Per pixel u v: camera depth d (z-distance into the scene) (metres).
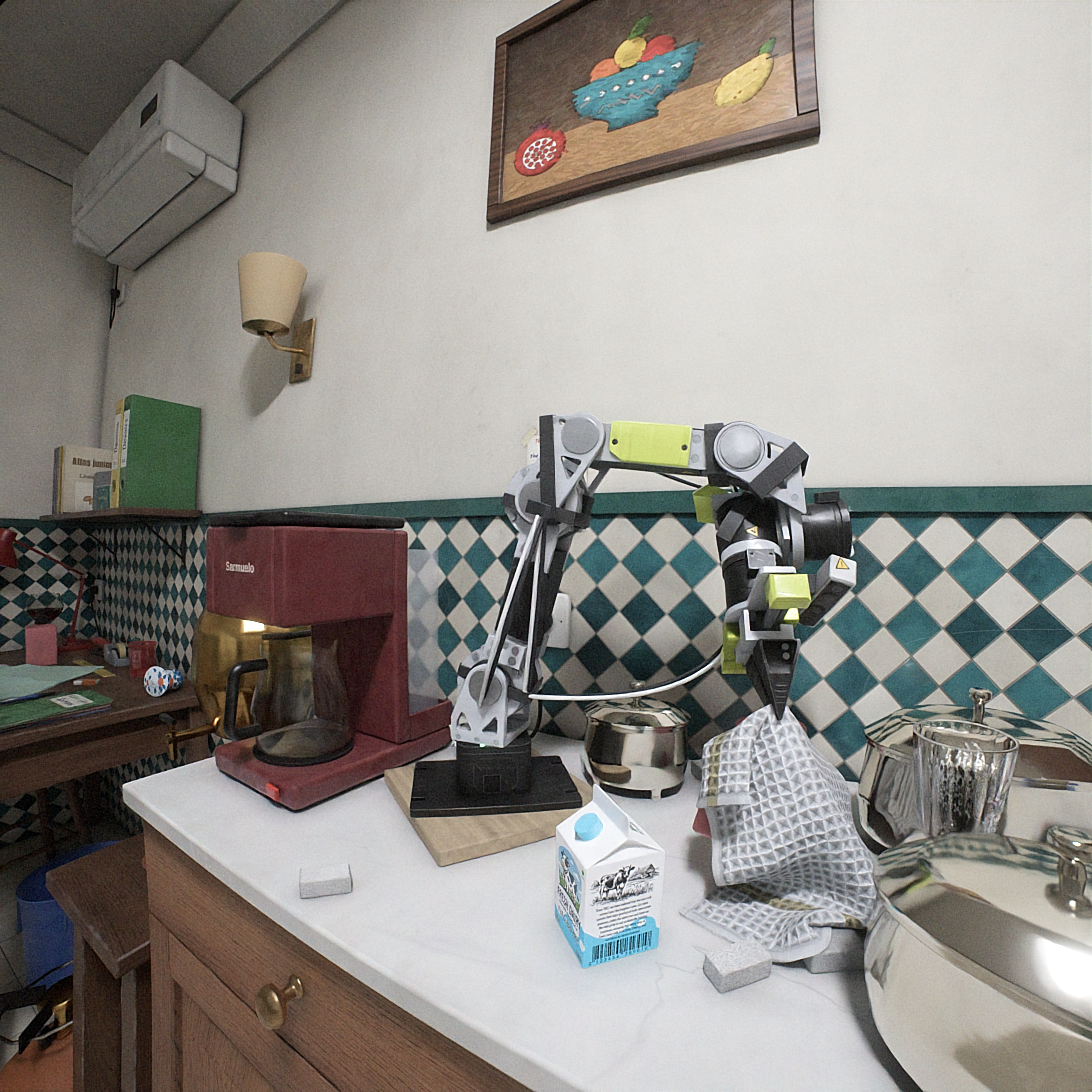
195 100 1.224
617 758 0.580
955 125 0.536
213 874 0.420
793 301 0.638
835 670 0.615
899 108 0.564
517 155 0.842
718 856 0.377
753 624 0.424
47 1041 0.779
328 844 0.458
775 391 0.653
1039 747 0.358
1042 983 0.183
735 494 0.490
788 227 0.636
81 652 1.612
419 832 0.484
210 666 0.799
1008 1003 0.190
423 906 0.379
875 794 0.432
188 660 1.408
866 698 0.595
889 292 0.579
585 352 0.786
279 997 0.358
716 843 0.386
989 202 0.521
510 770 0.538
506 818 0.503
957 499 0.542
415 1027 0.314
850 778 0.600
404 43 1.012
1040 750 0.356
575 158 0.786
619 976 0.310
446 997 0.289
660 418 0.729
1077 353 0.485
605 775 0.590
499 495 0.858
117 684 1.277
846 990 0.288
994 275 0.521
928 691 0.559
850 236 0.598
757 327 0.662
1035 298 0.502
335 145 1.119
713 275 0.689
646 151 0.725
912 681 0.569
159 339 1.572
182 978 0.493
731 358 0.680
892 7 0.566
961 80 0.532
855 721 0.600
